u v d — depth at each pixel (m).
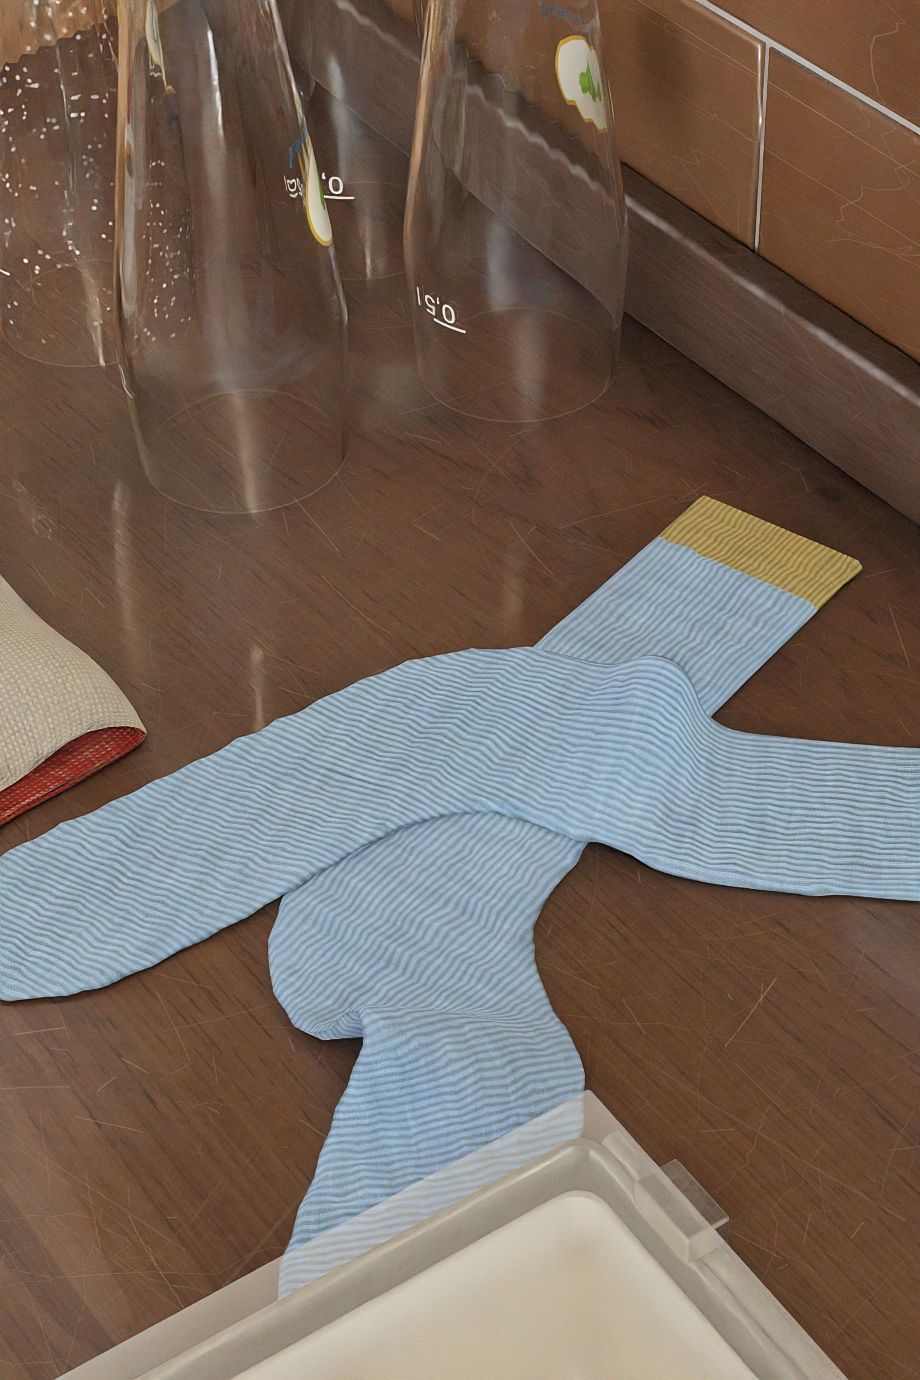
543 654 0.834
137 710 0.832
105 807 0.794
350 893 0.765
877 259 0.870
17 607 0.847
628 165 0.971
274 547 0.890
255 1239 0.680
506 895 0.762
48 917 0.761
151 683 0.841
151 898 0.766
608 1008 0.735
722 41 0.892
